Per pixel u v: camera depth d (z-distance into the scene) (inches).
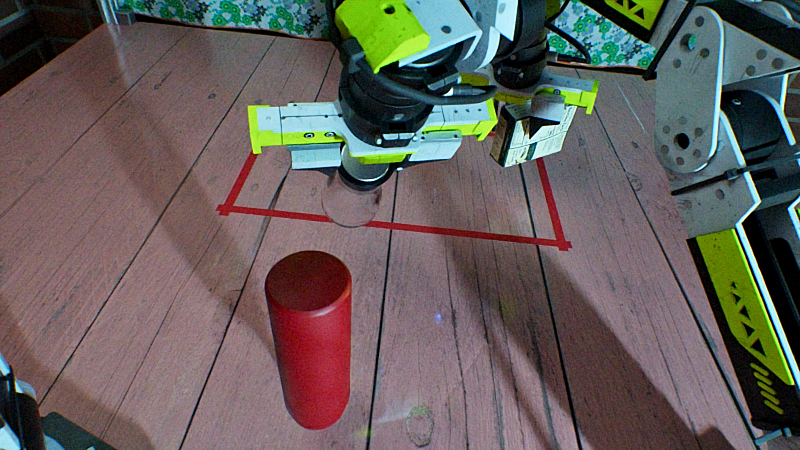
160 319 20.07
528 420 18.24
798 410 11.41
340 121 13.50
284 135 13.37
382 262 23.53
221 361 18.91
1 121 29.29
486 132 15.34
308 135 13.56
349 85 11.98
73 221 23.72
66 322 19.58
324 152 14.47
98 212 24.33
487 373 19.56
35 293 20.46
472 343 20.56
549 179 29.89
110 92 32.84
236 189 26.55
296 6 40.35
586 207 28.15
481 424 17.97
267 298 11.50
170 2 41.26
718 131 11.99
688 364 20.74
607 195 29.20
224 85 34.92
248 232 24.23
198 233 23.87
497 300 22.41
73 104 31.35
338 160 14.52
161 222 24.20
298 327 11.46
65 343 18.89
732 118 11.94
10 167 26.26
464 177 29.26
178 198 25.62
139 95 32.88
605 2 14.11
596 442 17.85
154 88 33.74
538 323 21.64
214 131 30.51
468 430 17.76
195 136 29.93
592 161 31.82
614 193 29.41
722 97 12.46
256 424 17.23
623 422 18.52
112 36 39.18
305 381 13.22
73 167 26.72
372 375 19.04
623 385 19.71
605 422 18.46
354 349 19.83
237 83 35.30
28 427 11.14
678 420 18.79
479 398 18.73
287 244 23.86
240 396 17.94
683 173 13.13
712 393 19.80
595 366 20.26
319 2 40.41
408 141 12.41
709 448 18.06
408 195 27.51
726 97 12.47
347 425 17.50
